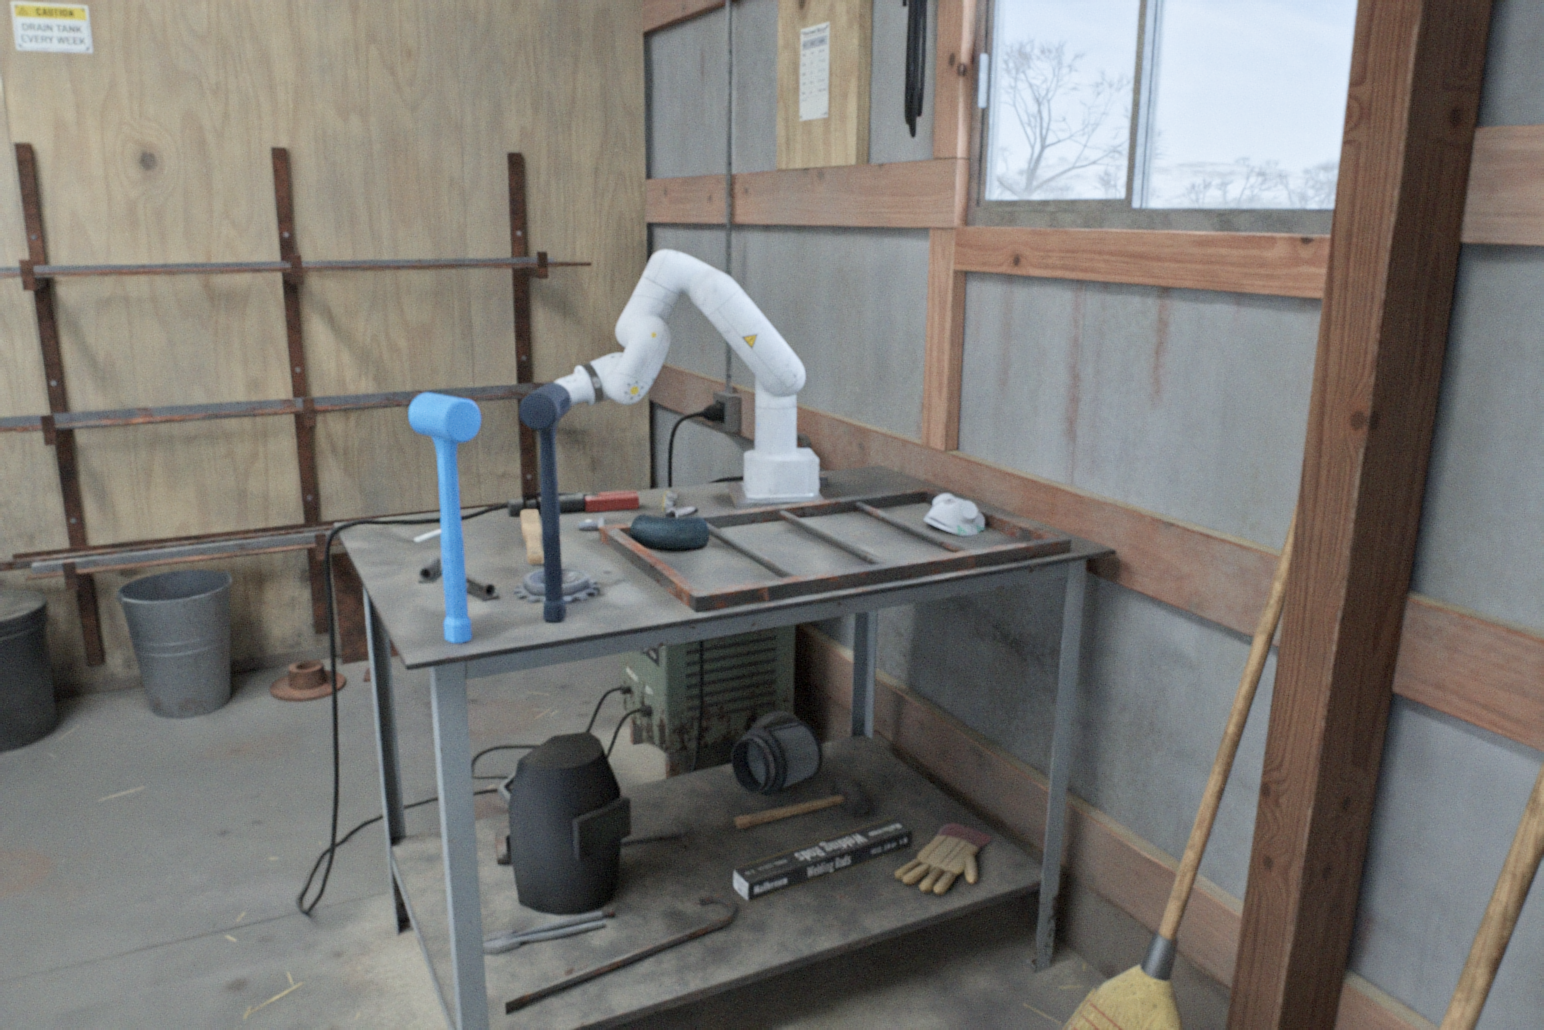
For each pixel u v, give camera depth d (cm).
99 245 313.4
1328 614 147.4
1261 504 176.8
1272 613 154.5
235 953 219.8
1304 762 153.1
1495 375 142.1
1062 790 208.5
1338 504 144.4
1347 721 151.9
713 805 239.1
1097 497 205.9
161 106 312.6
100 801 276.2
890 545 198.0
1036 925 231.6
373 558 188.1
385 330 353.7
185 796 279.5
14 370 310.7
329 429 352.7
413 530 205.0
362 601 365.8
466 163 353.3
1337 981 166.1
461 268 337.3
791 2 282.2
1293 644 152.8
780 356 207.5
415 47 339.0
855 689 269.3
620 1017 175.7
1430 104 131.9
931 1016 204.7
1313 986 163.4
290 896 238.9
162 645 314.3
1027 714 234.7
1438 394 149.1
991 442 236.0
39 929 225.6
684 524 191.9
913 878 208.5
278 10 320.3
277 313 338.4
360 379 353.6
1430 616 149.2
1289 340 169.0
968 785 249.4
